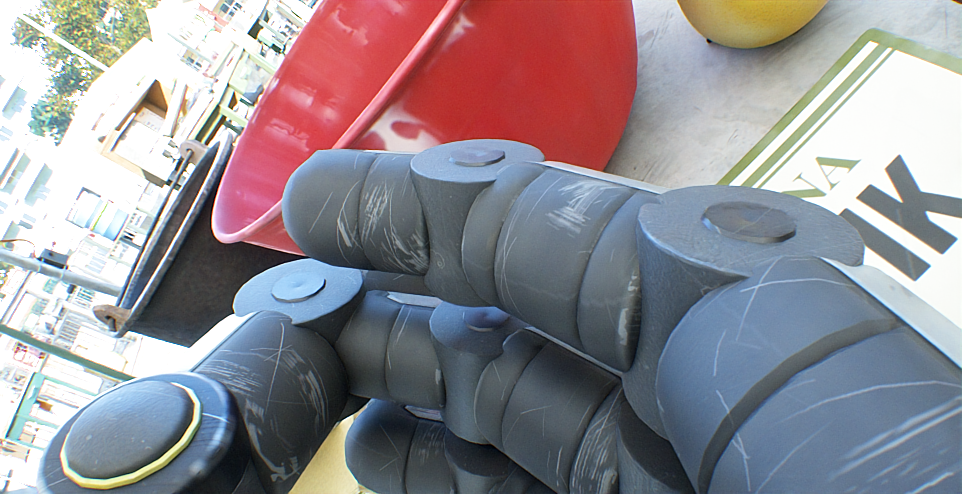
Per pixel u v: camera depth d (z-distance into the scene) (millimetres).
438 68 166
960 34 181
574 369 79
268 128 364
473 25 164
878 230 130
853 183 140
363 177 82
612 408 73
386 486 110
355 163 83
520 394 80
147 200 7025
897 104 140
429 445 108
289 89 380
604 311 57
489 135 193
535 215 65
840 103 154
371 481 111
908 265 120
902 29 202
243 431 72
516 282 66
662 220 55
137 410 65
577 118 220
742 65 260
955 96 128
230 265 385
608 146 256
